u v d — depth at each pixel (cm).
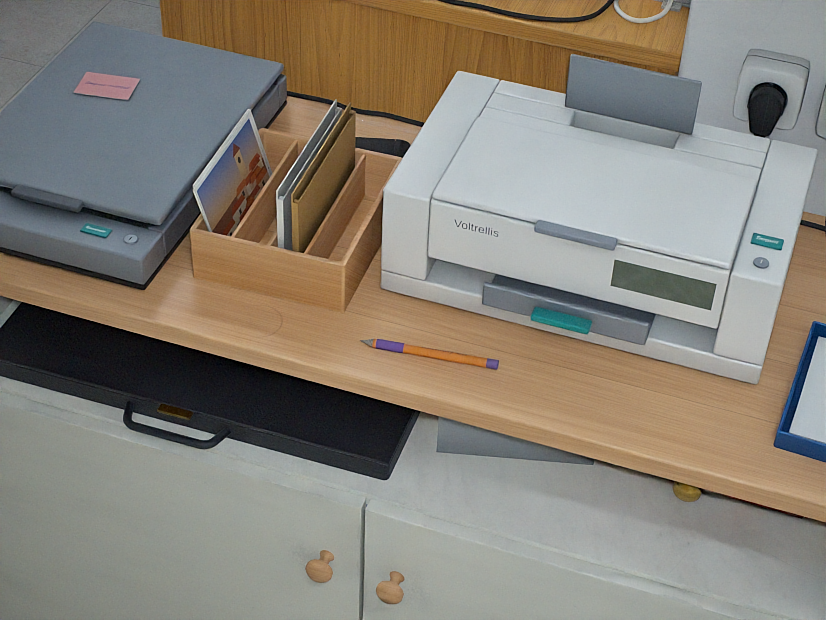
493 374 152.0
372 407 171.8
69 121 171.2
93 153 166.8
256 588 180.8
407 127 184.1
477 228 151.0
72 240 158.0
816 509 141.2
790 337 157.9
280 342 154.4
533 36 189.2
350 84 204.4
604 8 189.9
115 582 190.1
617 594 159.7
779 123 165.7
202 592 185.1
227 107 174.5
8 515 188.8
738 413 149.1
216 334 154.9
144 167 165.2
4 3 357.7
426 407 150.3
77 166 164.9
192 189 165.4
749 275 143.9
